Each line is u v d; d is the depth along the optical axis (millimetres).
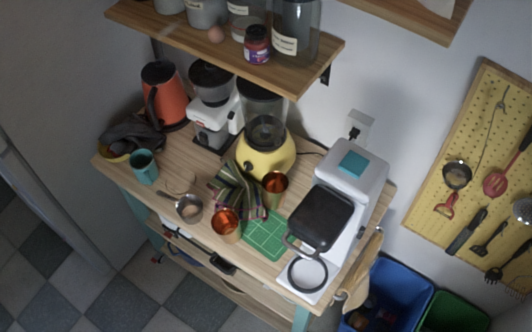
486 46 807
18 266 2169
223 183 1360
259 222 1294
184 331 1996
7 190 2442
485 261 1326
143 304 2069
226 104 1297
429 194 1267
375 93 1131
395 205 1461
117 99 1512
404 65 997
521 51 756
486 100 886
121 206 1876
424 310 1704
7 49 990
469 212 1206
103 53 1330
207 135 1355
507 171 965
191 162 1417
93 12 1195
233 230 1279
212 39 1022
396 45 966
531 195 990
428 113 1063
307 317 1384
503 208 1096
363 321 1955
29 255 2207
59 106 1276
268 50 979
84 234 1745
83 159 1506
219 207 1323
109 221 1847
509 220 1113
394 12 633
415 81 1013
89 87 1355
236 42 1051
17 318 2005
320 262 1184
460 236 1278
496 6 721
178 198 1347
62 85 1243
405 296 1851
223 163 1396
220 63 1023
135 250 2177
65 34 1147
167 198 1283
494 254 1268
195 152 1438
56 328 1987
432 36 621
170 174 1394
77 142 1435
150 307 2061
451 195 1173
